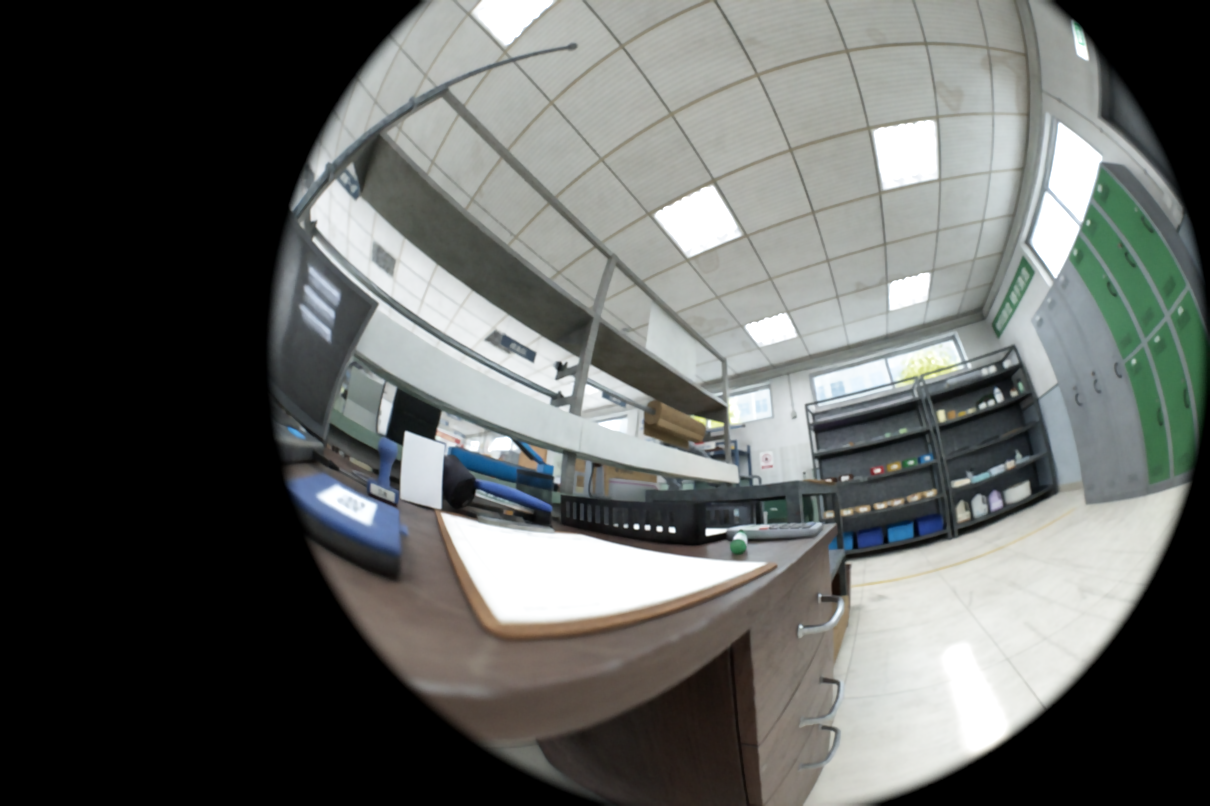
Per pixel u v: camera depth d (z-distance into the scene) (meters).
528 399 0.585
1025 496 1.837
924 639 0.628
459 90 0.703
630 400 1.183
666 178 1.831
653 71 1.125
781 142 1.631
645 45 0.957
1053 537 0.824
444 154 1.071
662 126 1.475
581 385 0.799
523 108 1.088
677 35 0.930
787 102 1.369
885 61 1.011
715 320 3.393
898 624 0.860
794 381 4.314
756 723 0.093
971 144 1.385
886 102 1.279
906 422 3.316
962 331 3.426
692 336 1.624
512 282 0.718
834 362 4.166
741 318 3.394
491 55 0.617
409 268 1.842
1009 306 2.552
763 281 2.863
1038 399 2.161
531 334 3.338
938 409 3.178
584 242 2.238
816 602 0.314
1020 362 2.445
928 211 2.052
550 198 0.790
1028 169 1.301
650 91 1.244
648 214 2.087
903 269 2.722
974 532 1.970
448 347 3.369
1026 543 1.031
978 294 3.043
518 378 0.717
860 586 1.622
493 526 0.214
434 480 0.190
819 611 0.318
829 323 3.561
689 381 1.410
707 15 0.828
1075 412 1.169
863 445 3.026
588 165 1.626
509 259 0.640
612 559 0.198
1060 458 1.647
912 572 1.583
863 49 0.967
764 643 0.157
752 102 1.373
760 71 1.181
